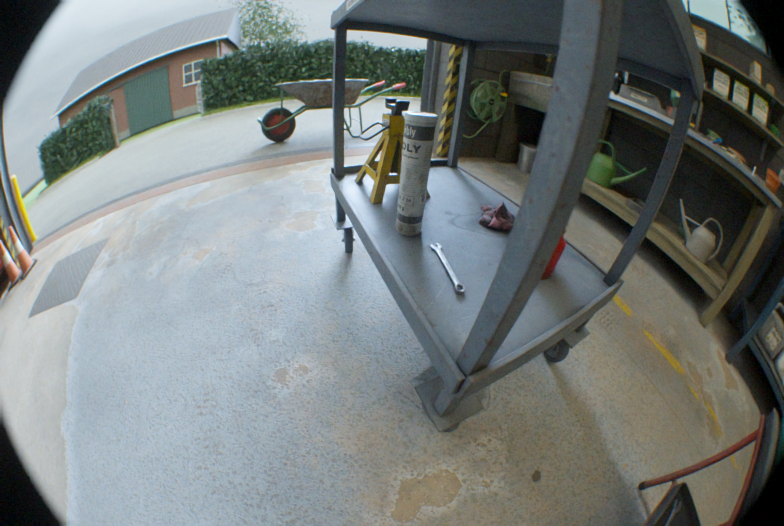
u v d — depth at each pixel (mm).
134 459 274
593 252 1144
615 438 439
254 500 326
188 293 729
